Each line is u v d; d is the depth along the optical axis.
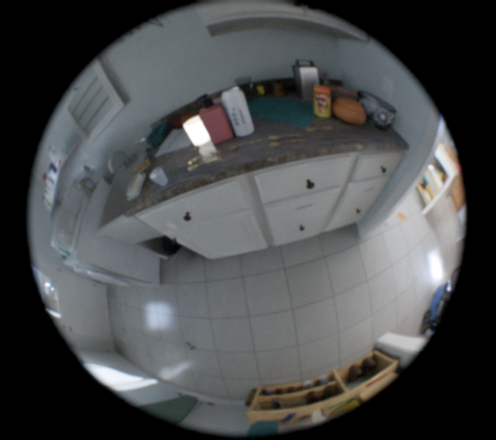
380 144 0.314
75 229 0.477
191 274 1.239
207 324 0.990
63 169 0.354
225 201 0.514
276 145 0.387
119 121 0.544
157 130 0.696
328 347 0.664
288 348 0.760
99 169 0.772
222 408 0.343
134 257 1.021
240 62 0.458
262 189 0.487
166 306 1.130
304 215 0.697
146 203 0.439
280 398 0.367
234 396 0.532
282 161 0.383
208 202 0.504
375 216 0.741
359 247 0.970
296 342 0.772
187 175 0.424
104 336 0.808
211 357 0.820
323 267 1.001
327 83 0.479
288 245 1.159
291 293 0.980
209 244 0.860
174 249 1.305
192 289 1.169
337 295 0.864
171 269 1.308
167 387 0.516
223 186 0.454
